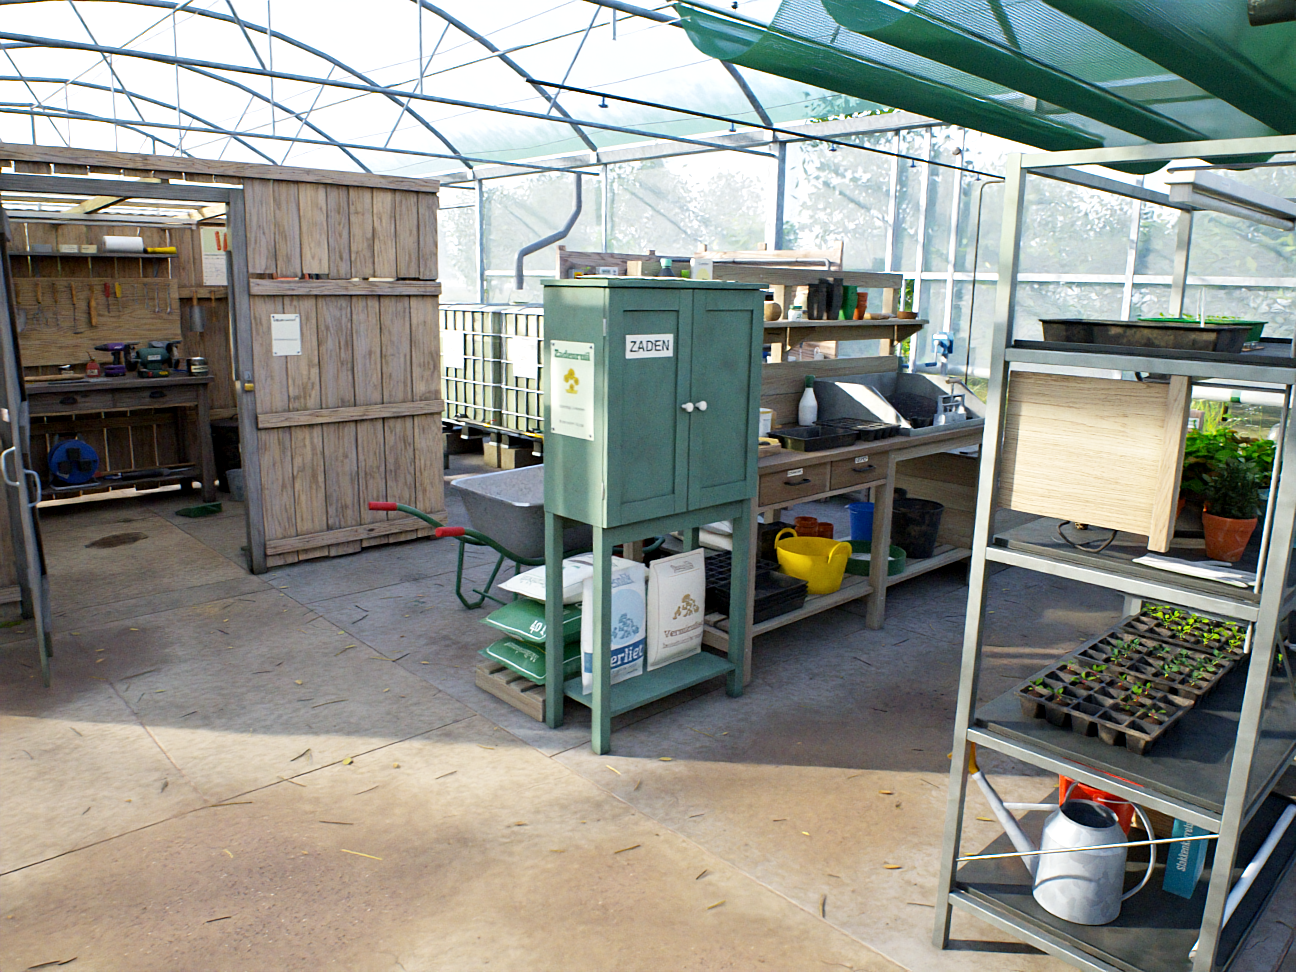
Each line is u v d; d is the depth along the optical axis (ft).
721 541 16.177
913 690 11.879
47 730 10.277
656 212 77.809
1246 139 4.987
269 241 15.246
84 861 7.948
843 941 7.224
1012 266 6.063
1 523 13.234
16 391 11.199
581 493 9.728
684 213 78.425
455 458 27.023
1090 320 6.746
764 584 13.298
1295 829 7.834
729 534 16.156
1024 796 9.370
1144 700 6.822
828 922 7.454
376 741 10.287
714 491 10.562
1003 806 7.204
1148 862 7.386
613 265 22.652
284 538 16.250
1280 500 5.098
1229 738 6.578
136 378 20.006
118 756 9.772
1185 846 6.883
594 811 9.008
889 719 11.056
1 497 13.183
